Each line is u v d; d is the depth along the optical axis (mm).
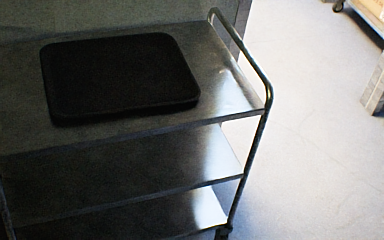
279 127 2693
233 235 2169
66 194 1582
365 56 3307
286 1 3670
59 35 1699
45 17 1628
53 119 1373
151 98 1483
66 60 1554
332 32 3458
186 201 2022
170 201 2011
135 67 1574
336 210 2340
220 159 1781
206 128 1881
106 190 1617
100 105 1433
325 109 2853
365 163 2588
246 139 2596
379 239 2247
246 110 1507
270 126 2689
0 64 1505
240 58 3082
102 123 1389
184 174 1710
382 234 2270
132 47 1645
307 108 2837
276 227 2228
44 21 1637
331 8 3702
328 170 2518
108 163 1698
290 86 2956
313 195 2388
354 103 2930
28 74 1490
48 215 1516
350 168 2548
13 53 1550
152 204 1988
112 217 1917
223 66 1643
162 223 1931
